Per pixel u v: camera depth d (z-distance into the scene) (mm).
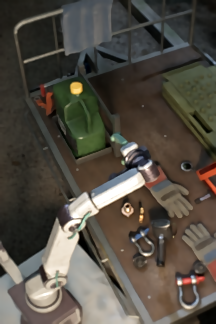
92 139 1994
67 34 2159
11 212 2649
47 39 3659
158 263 1680
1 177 2806
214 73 2275
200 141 2085
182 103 2149
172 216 1852
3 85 3334
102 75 2417
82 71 2124
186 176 1991
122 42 3597
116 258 1759
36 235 2550
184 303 1614
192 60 2473
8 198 2711
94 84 2376
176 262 1740
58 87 2001
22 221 2609
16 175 2816
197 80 2232
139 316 1631
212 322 2201
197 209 1885
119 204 1915
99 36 2247
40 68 3435
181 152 2075
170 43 3399
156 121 2199
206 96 2174
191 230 1825
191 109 2123
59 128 2167
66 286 1860
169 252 1768
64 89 1974
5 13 3930
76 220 1275
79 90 1918
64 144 2129
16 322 1766
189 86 2220
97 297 1826
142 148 1377
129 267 1735
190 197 1923
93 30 2190
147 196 1934
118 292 1836
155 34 3570
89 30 2191
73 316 1613
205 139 2037
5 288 1859
